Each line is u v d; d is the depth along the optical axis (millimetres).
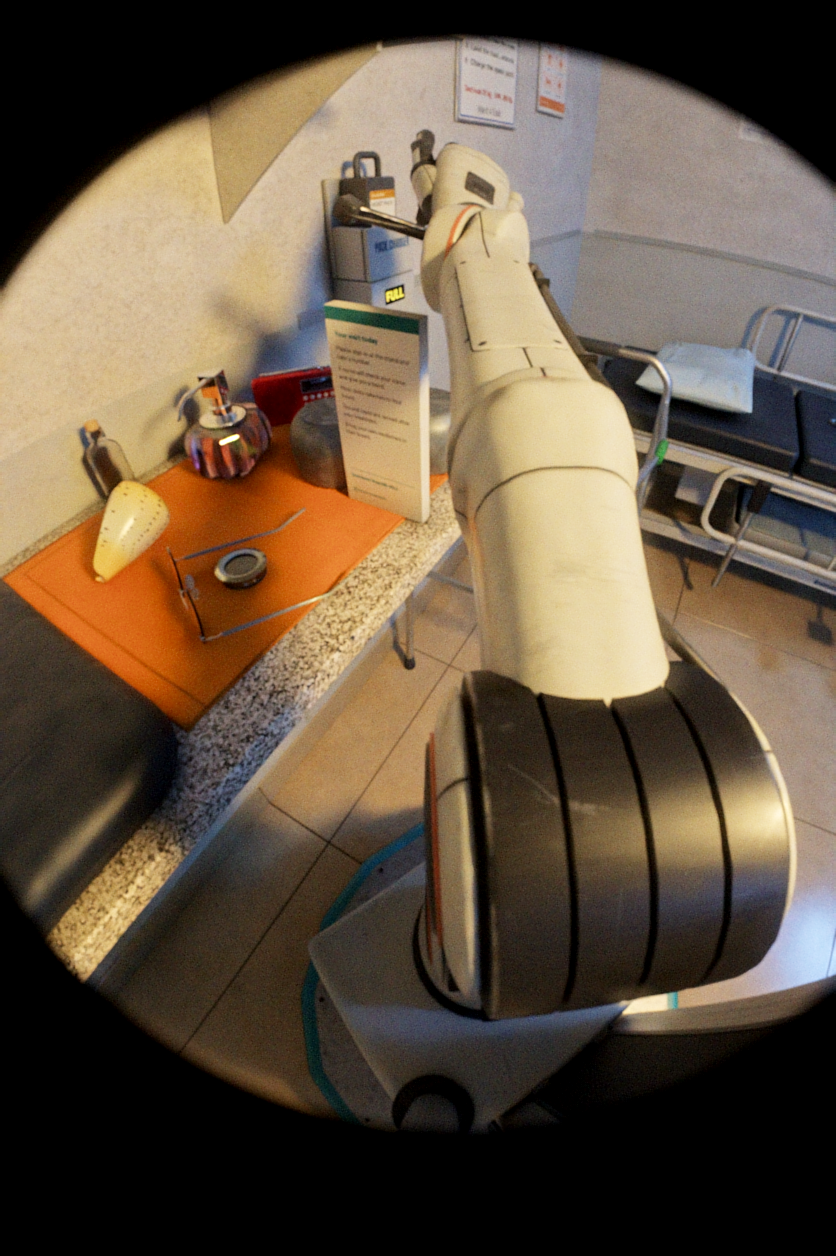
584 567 146
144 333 530
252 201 579
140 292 504
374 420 464
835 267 1414
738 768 113
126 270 478
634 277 1775
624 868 102
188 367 602
